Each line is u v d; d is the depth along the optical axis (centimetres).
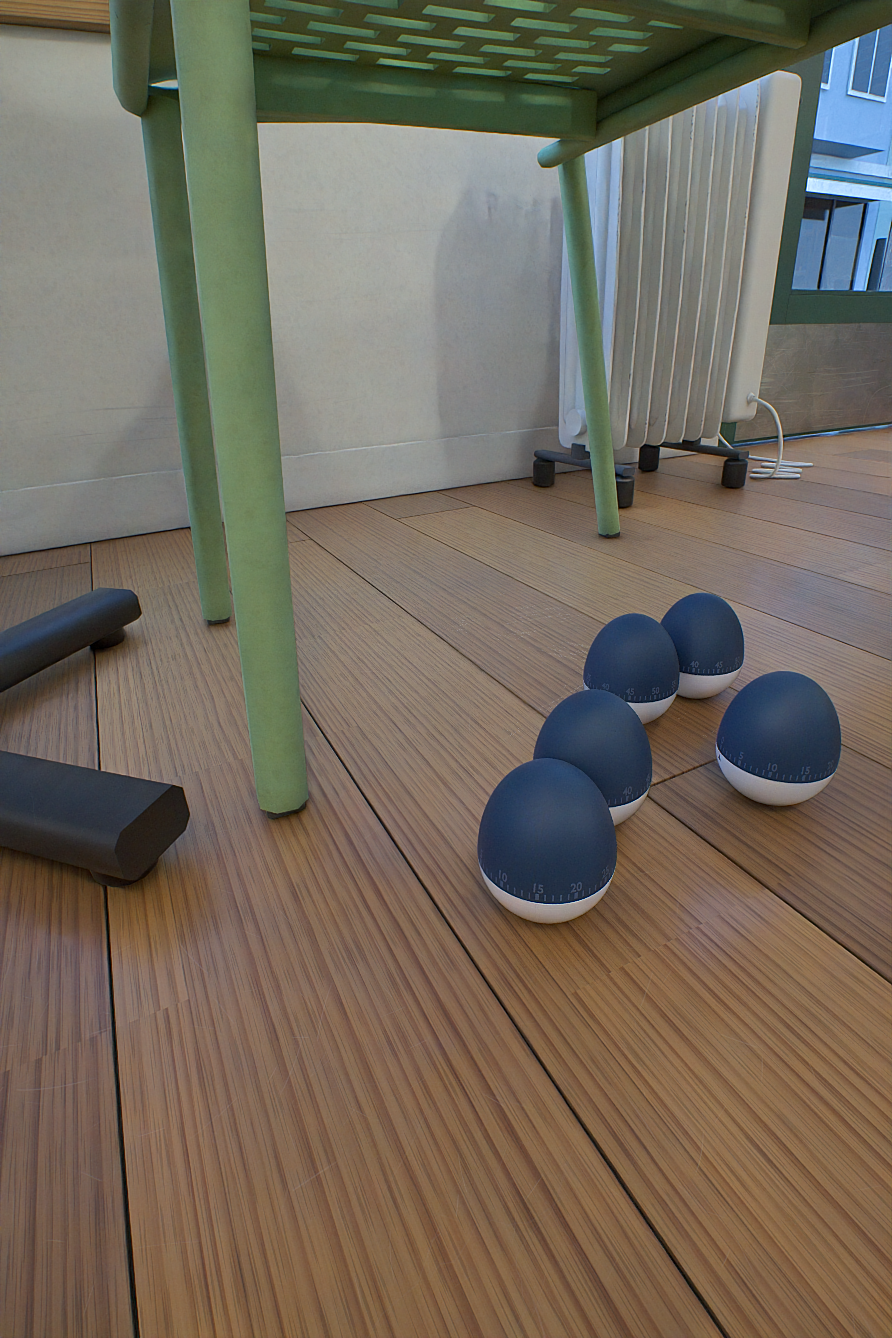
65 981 28.0
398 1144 21.7
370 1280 18.4
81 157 80.4
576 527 92.4
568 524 94.1
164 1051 25.0
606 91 55.6
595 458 81.4
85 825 30.7
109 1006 26.9
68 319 86.4
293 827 36.8
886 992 25.8
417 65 48.2
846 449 144.5
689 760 40.9
